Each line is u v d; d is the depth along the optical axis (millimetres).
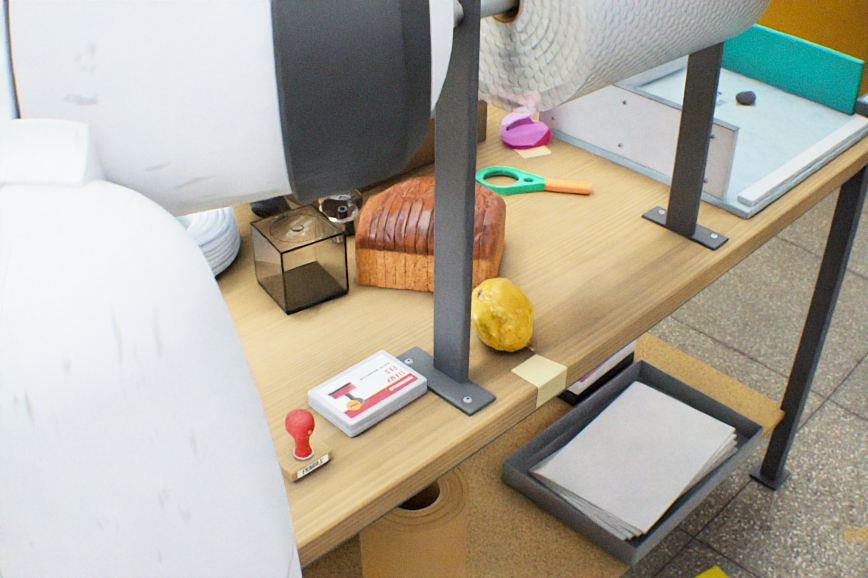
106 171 224
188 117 218
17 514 176
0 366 168
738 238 1149
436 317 893
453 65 734
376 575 1187
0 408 168
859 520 1848
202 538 203
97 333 177
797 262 2680
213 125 222
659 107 1214
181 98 215
